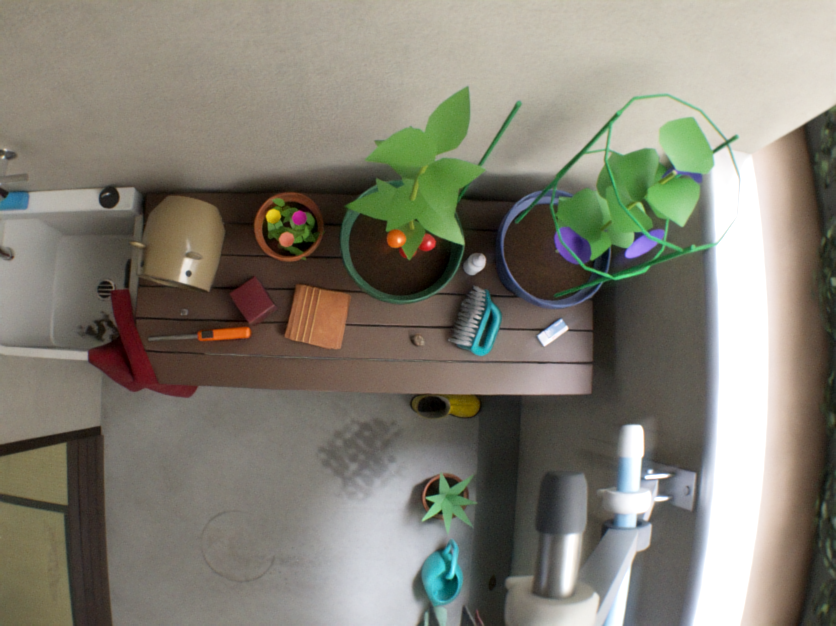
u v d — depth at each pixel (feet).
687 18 1.559
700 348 2.647
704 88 2.001
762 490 5.830
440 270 3.233
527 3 1.649
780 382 5.967
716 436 2.422
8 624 5.691
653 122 2.405
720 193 2.528
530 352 3.628
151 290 3.666
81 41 1.873
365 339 3.636
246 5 1.734
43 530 5.830
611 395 3.753
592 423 4.054
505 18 1.753
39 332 4.414
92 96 2.344
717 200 2.524
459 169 2.130
